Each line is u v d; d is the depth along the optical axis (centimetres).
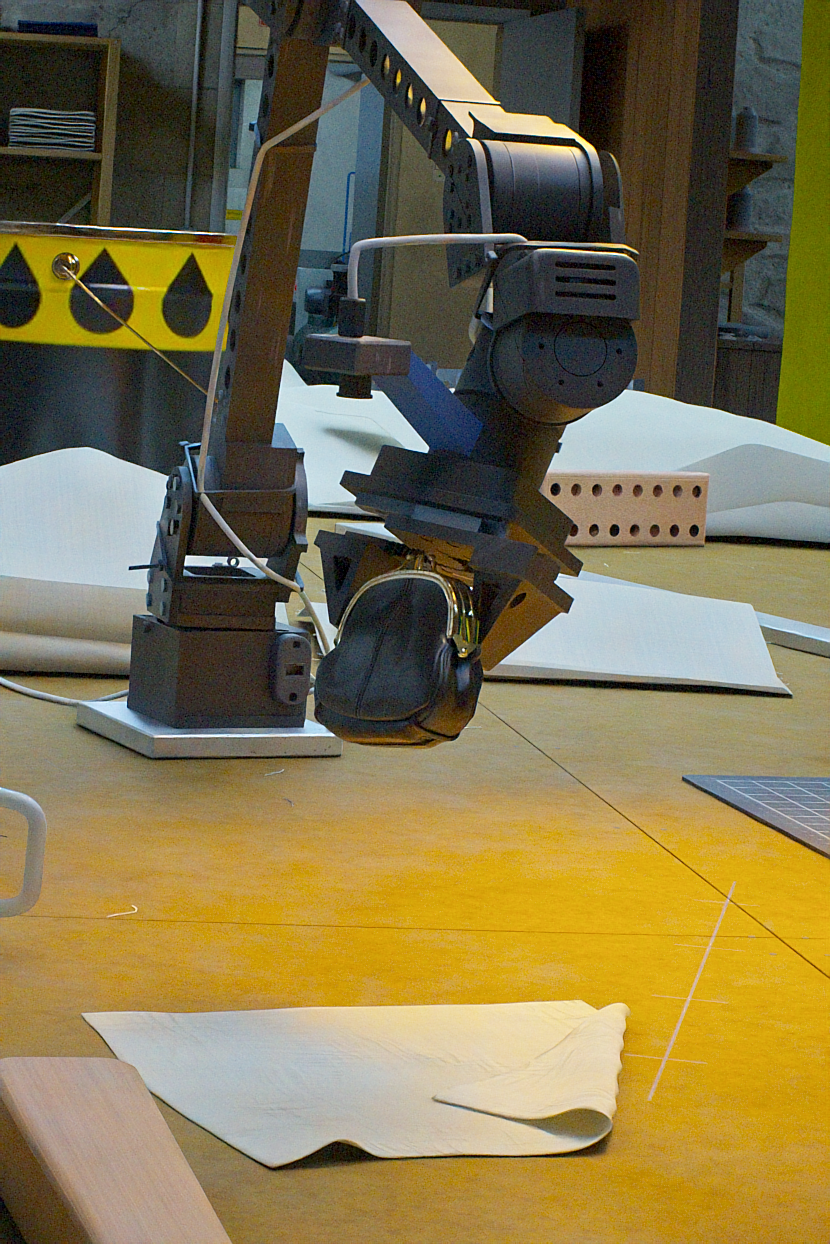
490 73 1518.3
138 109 1236.2
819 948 162.4
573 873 178.6
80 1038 135.5
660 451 397.8
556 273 144.2
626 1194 117.3
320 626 214.8
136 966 149.5
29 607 241.1
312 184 2039.0
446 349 1535.2
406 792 201.7
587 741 227.6
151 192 1242.0
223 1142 121.2
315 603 274.3
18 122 1192.1
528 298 144.0
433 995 147.4
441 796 201.1
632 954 158.6
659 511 384.4
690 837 192.0
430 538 148.1
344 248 2026.9
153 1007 141.8
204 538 208.4
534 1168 120.1
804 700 256.3
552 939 161.0
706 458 395.3
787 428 914.4
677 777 214.1
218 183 1243.6
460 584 146.5
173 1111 125.1
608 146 1172.0
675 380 1066.6
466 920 164.4
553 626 263.1
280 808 193.4
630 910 169.3
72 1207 99.1
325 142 2036.2
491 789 204.8
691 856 185.8
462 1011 144.2
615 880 177.3
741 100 1268.4
